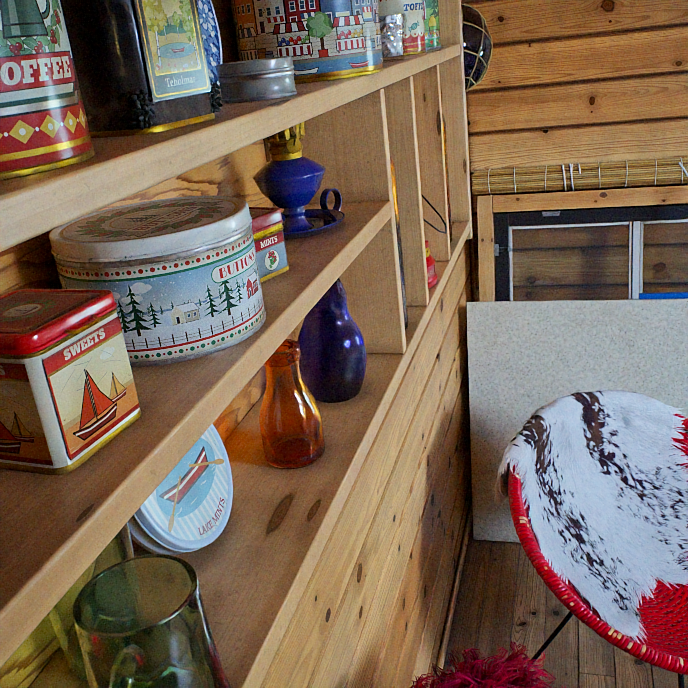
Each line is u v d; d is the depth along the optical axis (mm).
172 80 475
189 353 512
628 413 2024
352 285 976
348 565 1314
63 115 356
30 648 533
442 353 2260
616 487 2026
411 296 1154
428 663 2033
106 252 483
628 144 2573
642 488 2029
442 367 2259
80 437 394
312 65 785
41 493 373
